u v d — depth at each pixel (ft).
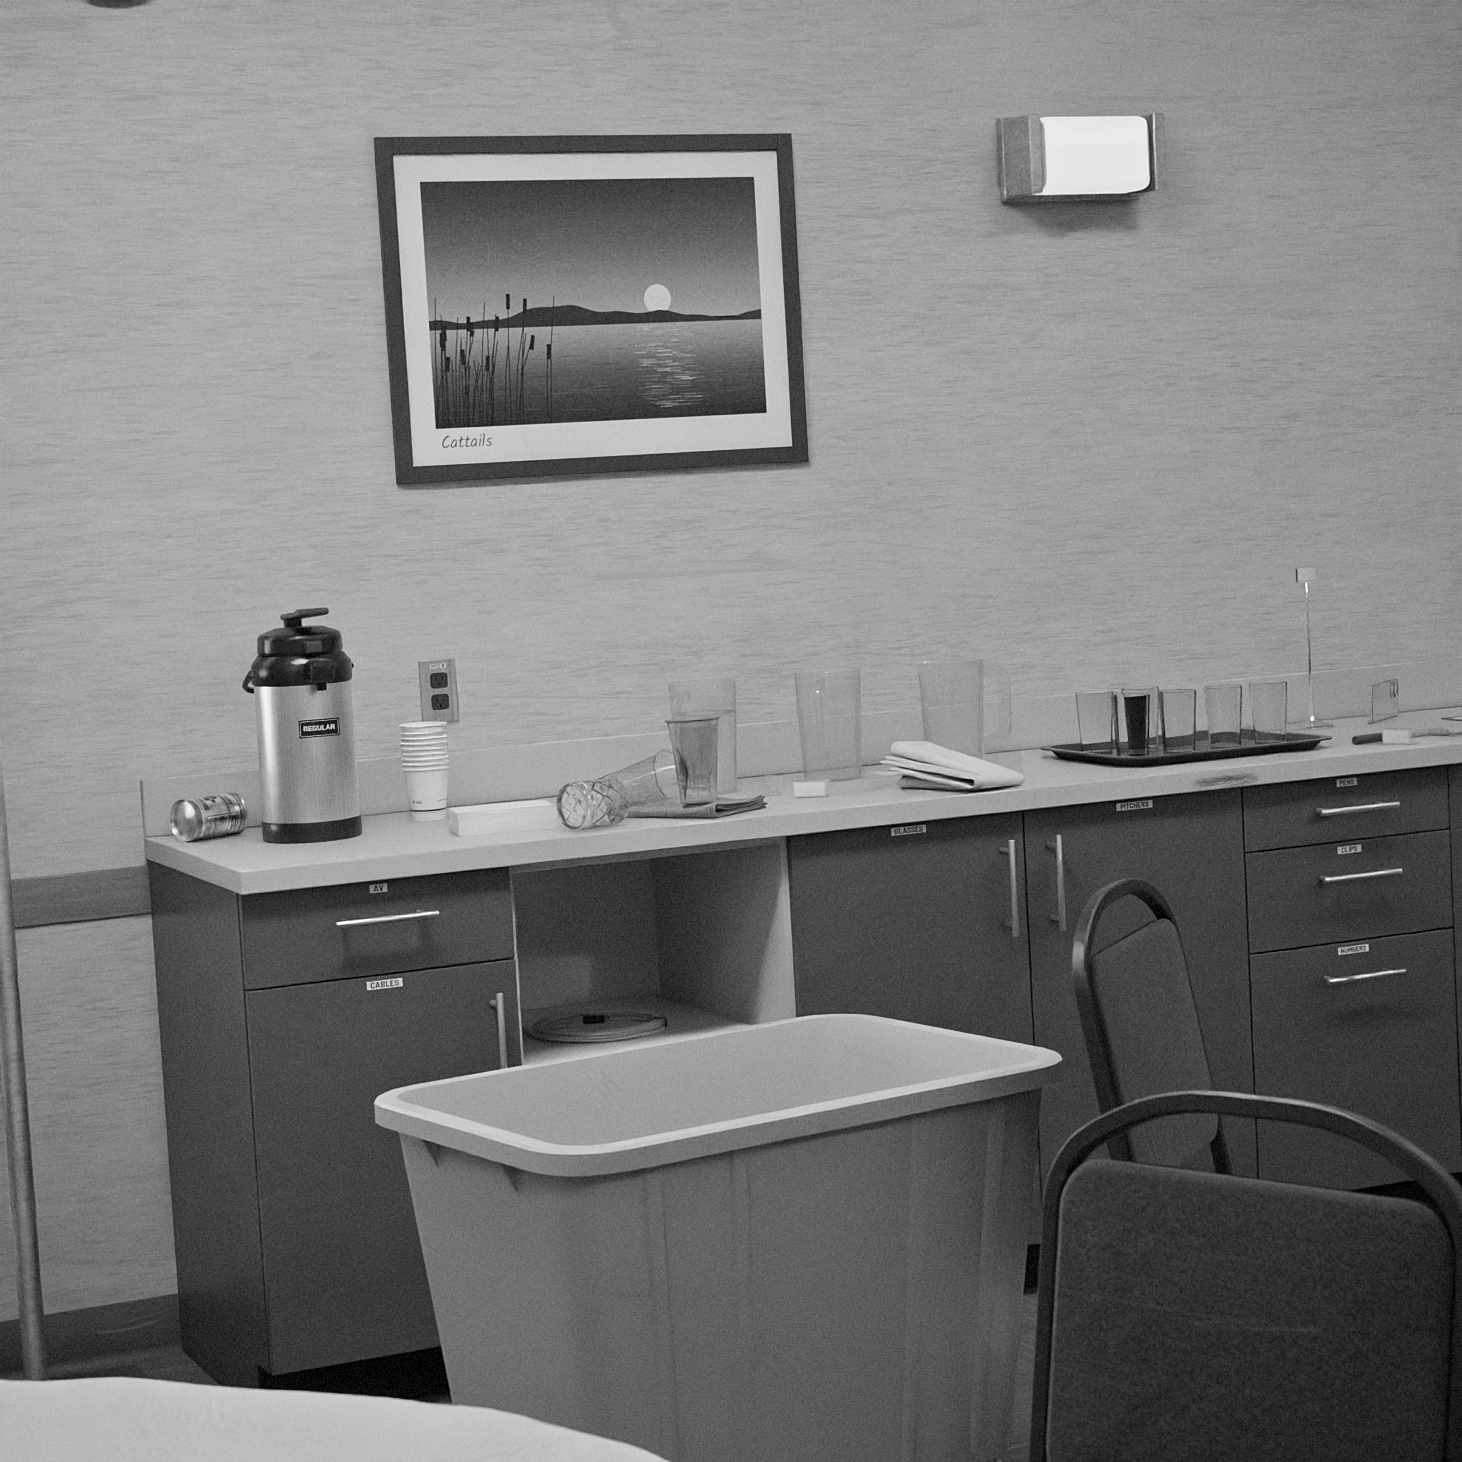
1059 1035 18.291
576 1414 12.686
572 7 18.827
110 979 18.023
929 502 19.987
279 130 18.145
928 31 19.797
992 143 20.025
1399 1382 8.545
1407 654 21.543
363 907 16.530
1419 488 21.505
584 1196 12.407
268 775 17.324
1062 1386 9.300
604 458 19.016
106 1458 8.261
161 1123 18.192
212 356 18.060
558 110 18.828
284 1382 16.776
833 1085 14.900
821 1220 13.024
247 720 18.263
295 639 17.211
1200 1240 9.004
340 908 16.479
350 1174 16.584
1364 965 19.132
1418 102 21.322
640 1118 14.358
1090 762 19.276
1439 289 21.478
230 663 18.203
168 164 17.896
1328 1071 19.069
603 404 19.022
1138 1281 9.133
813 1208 12.991
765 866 17.772
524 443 18.830
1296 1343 8.760
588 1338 12.552
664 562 19.270
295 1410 8.401
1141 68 20.435
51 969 17.883
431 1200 13.393
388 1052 16.631
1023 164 19.765
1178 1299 9.035
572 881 19.093
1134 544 20.617
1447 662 21.597
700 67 19.184
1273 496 21.032
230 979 16.579
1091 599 20.509
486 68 18.630
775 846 17.624
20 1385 8.745
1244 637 21.002
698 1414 12.801
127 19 17.757
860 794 18.180
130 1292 18.174
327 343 18.331
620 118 18.991
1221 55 20.674
